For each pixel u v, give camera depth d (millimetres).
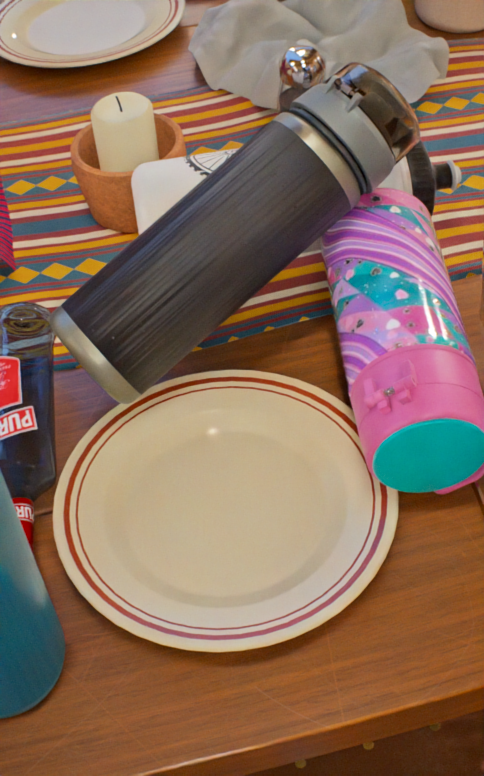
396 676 522
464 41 920
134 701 521
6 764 501
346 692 518
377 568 546
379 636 538
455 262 722
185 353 613
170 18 946
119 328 584
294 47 774
